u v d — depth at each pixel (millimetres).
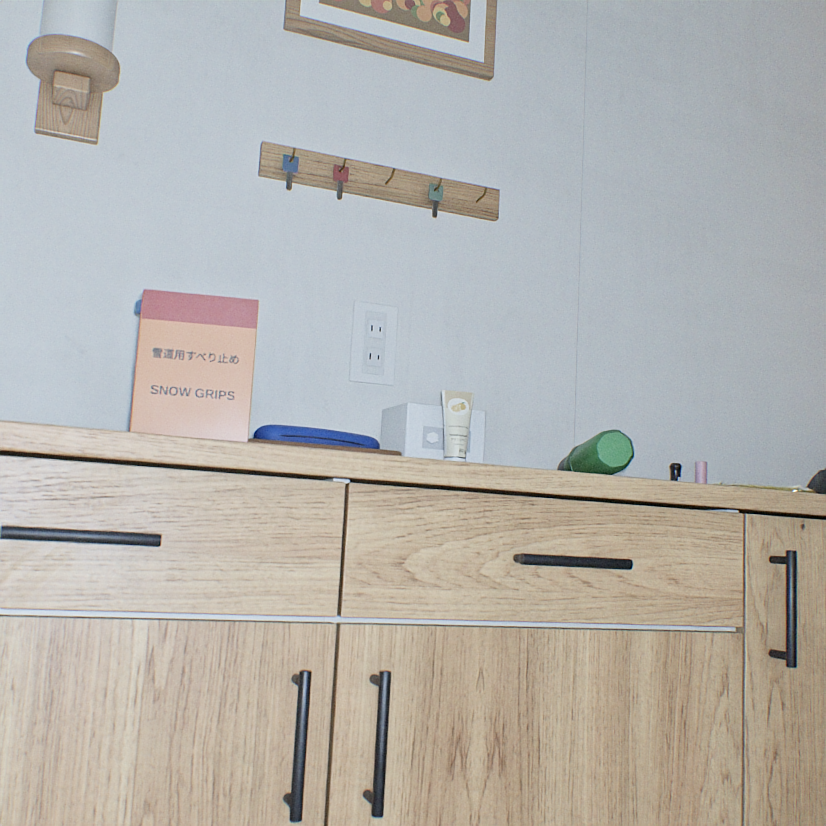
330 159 1396
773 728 1122
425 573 983
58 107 1260
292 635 926
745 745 1106
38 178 1256
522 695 1009
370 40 1439
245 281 1344
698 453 1597
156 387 985
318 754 923
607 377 1548
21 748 828
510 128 1531
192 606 894
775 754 1119
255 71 1383
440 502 998
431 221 1461
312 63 1417
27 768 828
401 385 1414
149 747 867
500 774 990
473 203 1476
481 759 984
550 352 1513
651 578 1083
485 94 1521
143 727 867
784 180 1733
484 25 1515
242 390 1000
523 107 1545
